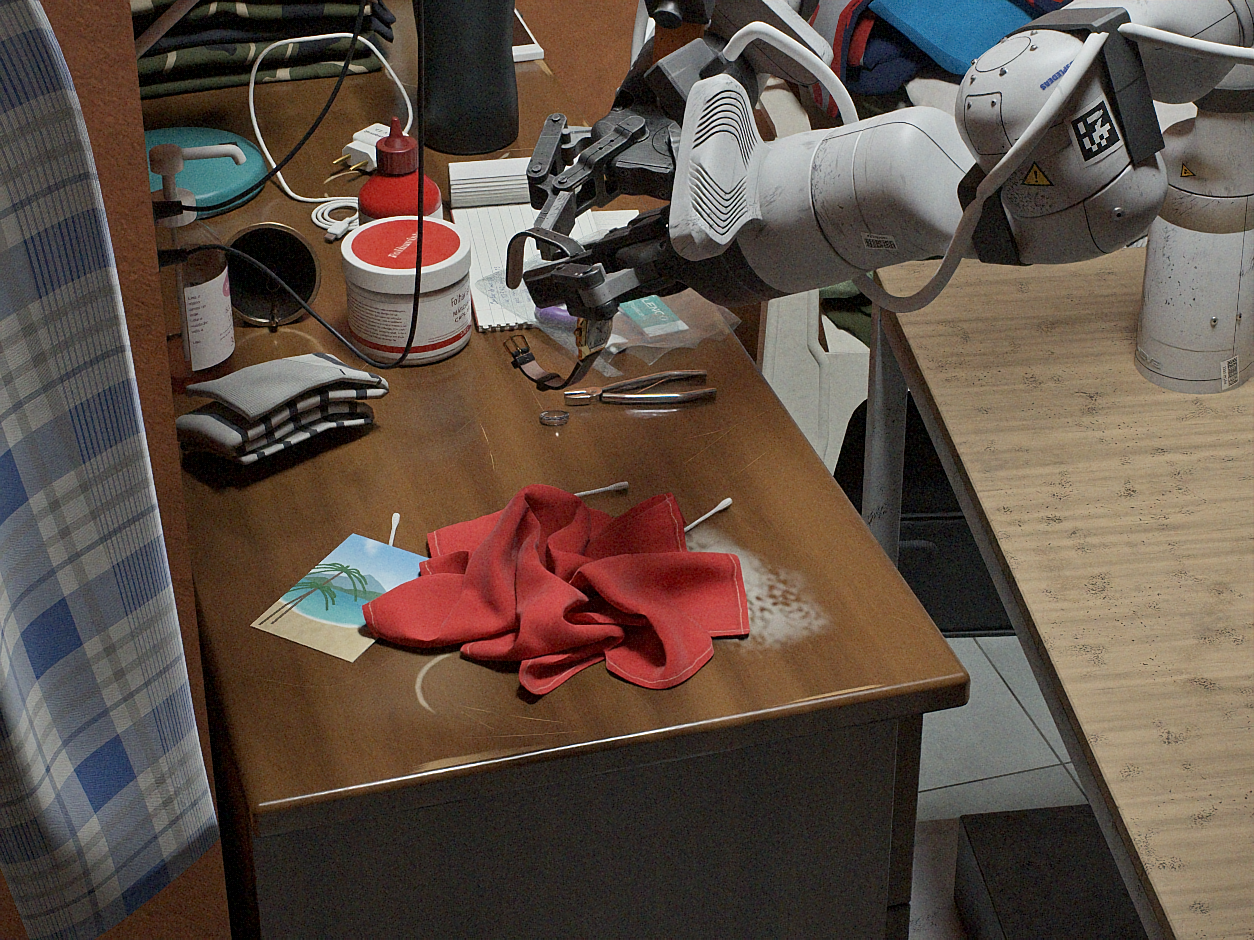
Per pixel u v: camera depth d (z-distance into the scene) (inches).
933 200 48.23
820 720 62.18
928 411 84.45
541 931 63.97
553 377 57.48
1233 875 63.95
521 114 89.97
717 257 51.30
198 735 56.39
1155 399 83.09
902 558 121.15
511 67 86.87
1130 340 86.30
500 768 60.21
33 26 41.92
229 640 64.18
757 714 61.66
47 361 45.02
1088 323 87.28
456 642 63.61
